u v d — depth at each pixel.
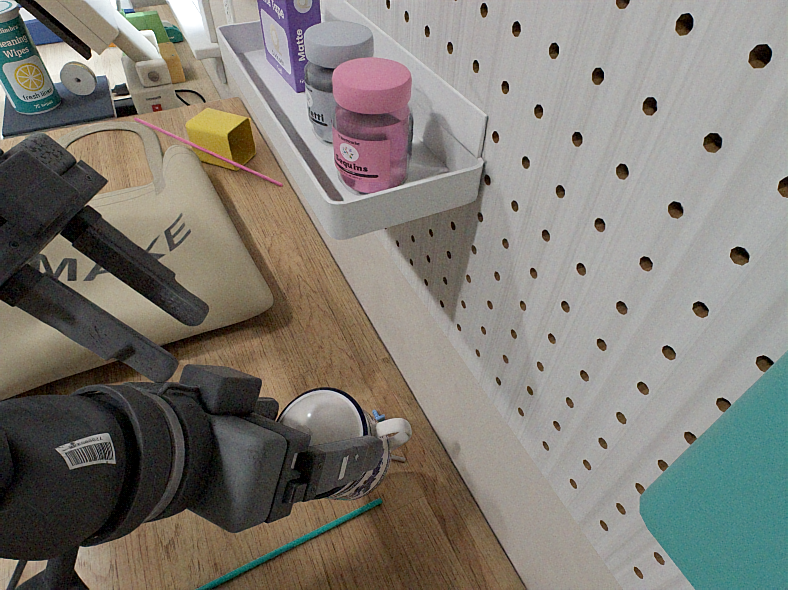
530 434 0.312
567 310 0.242
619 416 0.231
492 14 0.223
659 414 0.205
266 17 0.359
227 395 0.271
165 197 0.799
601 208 0.199
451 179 0.255
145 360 0.318
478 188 0.273
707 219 0.159
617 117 0.179
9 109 1.130
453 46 0.258
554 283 0.242
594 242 0.209
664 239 0.176
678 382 0.191
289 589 0.447
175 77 1.462
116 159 0.917
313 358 0.621
